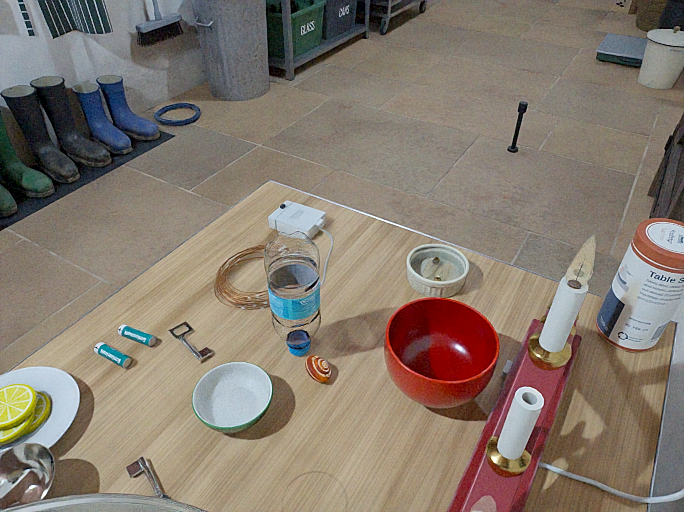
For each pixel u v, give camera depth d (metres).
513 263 1.907
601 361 0.622
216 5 2.637
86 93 2.385
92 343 0.640
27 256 1.921
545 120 2.811
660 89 3.142
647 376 0.606
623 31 4.004
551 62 3.484
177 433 0.547
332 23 3.487
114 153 2.487
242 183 2.312
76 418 0.560
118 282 1.816
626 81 3.237
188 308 0.687
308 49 3.366
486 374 0.513
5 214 2.083
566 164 2.452
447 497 0.496
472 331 0.592
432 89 3.128
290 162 2.455
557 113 2.878
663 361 0.622
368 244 0.791
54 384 0.579
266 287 0.718
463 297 0.704
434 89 3.128
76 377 0.601
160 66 2.864
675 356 0.937
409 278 0.715
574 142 2.621
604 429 0.553
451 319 0.604
